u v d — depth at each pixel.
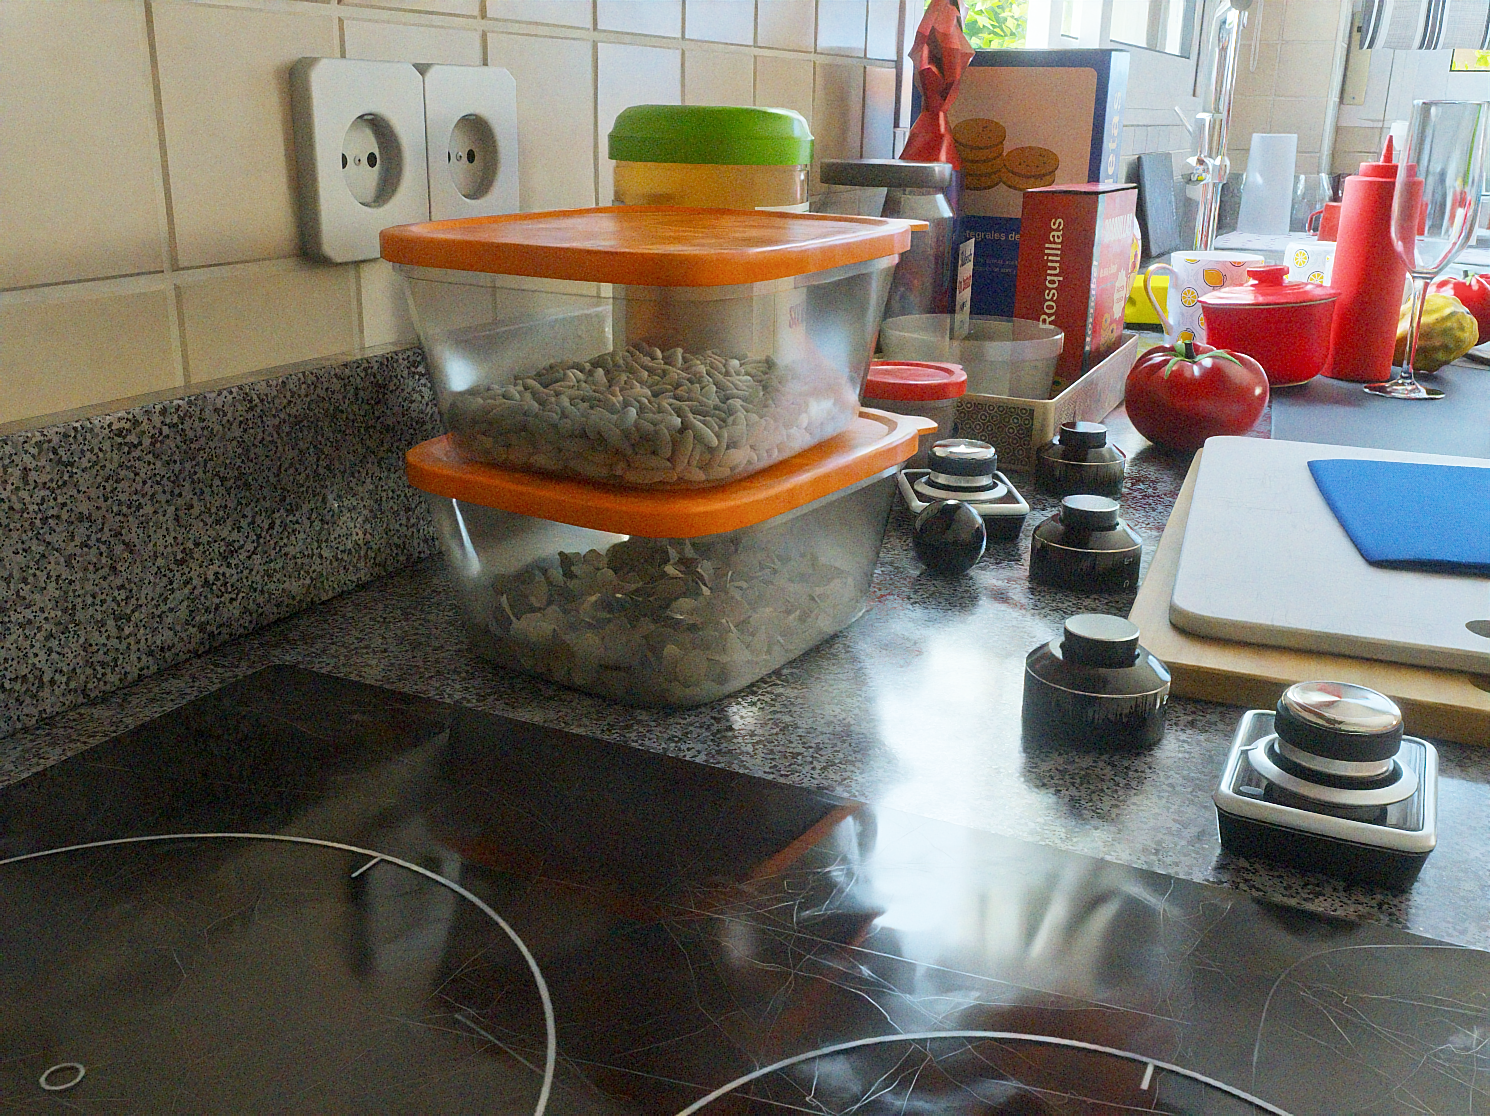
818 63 1.016
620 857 0.394
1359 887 0.395
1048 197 0.941
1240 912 0.374
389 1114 0.292
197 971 0.338
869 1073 0.308
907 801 0.438
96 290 0.496
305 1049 0.312
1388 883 0.393
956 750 0.473
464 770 0.443
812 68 1.012
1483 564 0.590
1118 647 0.475
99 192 0.489
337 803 0.420
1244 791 0.409
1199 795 0.446
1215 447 0.811
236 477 0.540
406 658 0.540
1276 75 2.659
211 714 0.478
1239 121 2.707
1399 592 0.570
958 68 1.035
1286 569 0.596
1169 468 0.855
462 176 0.666
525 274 0.444
